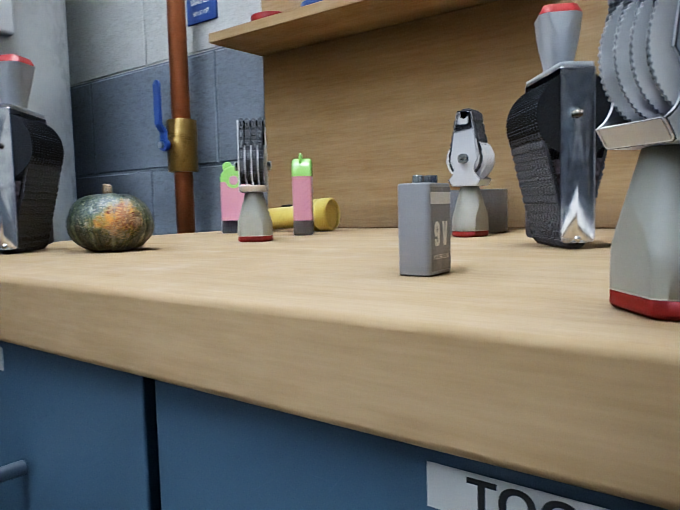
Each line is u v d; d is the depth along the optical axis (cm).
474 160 59.3
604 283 25.4
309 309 21.3
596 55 69.3
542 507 18.7
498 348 16.9
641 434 14.8
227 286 27.7
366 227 90.7
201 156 114.3
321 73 93.5
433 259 29.4
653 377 14.5
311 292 25.1
